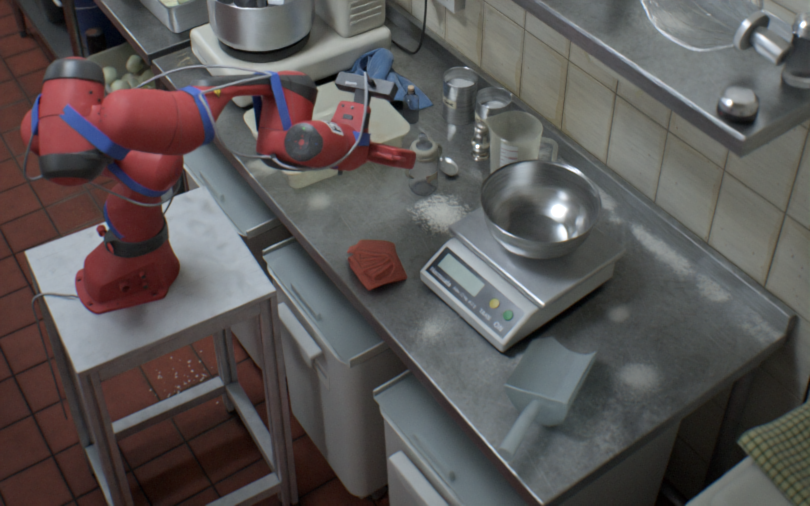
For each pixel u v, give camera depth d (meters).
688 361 2.011
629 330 2.075
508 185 2.202
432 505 2.065
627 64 1.806
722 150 2.087
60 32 4.076
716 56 1.812
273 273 2.523
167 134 1.782
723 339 2.055
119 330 2.162
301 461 2.828
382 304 2.127
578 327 2.081
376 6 2.742
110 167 2.069
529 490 1.781
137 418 2.771
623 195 2.359
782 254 2.037
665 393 1.949
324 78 2.764
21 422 2.908
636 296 2.149
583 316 2.105
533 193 2.216
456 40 2.787
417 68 2.805
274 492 2.628
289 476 2.628
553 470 1.813
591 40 1.866
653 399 1.938
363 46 2.748
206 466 2.809
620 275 2.197
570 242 2.023
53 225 3.568
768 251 2.067
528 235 2.152
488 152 2.515
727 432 2.243
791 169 1.950
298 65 2.658
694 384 1.965
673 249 2.260
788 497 1.572
